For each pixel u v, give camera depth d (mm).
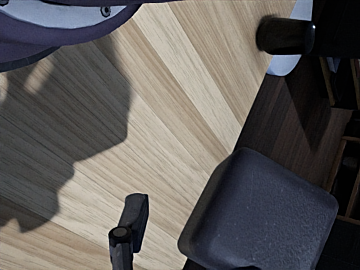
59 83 304
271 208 77
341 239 4082
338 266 3963
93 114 337
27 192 298
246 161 78
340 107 3638
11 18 106
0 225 284
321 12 3331
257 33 551
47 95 297
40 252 317
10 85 272
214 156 518
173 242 474
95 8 126
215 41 471
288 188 78
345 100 3651
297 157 3484
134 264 420
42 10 111
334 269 3972
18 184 290
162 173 432
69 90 312
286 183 78
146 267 438
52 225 322
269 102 2786
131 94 370
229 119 533
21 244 301
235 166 78
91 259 366
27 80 281
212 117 496
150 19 373
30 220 304
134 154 389
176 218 470
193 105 457
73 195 335
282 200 77
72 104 317
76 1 102
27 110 286
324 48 3144
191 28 428
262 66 587
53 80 299
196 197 499
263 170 78
